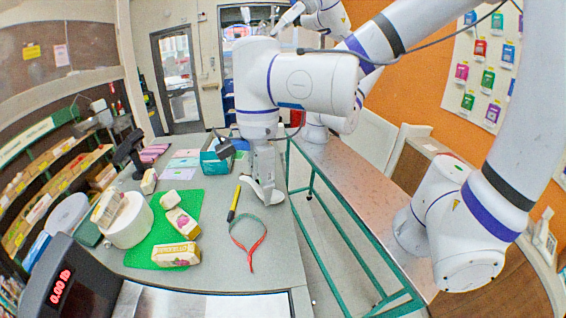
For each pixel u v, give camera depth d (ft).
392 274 3.008
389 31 0.706
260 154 1.070
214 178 1.715
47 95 0.558
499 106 1.378
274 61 0.777
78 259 0.376
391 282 2.839
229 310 0.674
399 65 4.170
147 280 0.716
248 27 7.611
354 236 4.173
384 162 3.861
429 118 3.362
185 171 1.798
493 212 0.361
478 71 1.704
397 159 3.575
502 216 0.310
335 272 3.325
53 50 1.935
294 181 6.402
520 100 0.230
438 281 0.567
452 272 0.493
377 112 5.732
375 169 2.476
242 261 0.959
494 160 0.411
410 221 1.258
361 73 0.964
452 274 0.495
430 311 1.790
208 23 7.168
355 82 0.621
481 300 0.829
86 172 4.378
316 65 0.665
